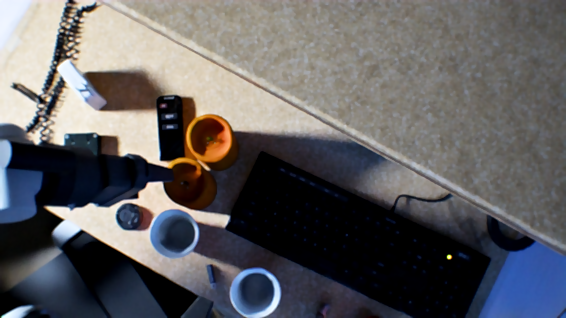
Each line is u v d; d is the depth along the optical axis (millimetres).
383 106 786
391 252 1138
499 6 802
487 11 801
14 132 838
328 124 816
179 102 1176
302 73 790
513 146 781
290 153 1182
